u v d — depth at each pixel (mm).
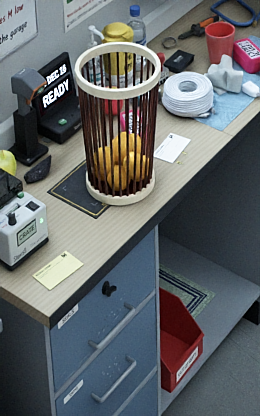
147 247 2950
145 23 3583
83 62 2864
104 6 3414
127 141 2793
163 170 3012
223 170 3698
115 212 2866
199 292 3768
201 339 3500
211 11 3787
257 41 3593
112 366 2951
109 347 2911
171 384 3382
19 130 3051
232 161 3653
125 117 2999
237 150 3618
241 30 3663
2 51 3033
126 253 2777
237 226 3752
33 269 2692
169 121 3215
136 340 3030
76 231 2808
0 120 3117
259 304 3843
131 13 3398
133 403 3111
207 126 3184
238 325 3889
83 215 2862
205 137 3137
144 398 3162
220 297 3748
